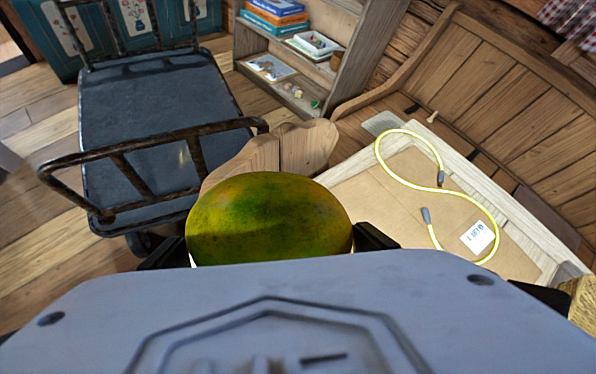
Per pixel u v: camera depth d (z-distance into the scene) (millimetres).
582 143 788
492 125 992
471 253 488
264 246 103
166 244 115
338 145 1136
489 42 807
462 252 486
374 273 58
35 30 1071
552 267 507
